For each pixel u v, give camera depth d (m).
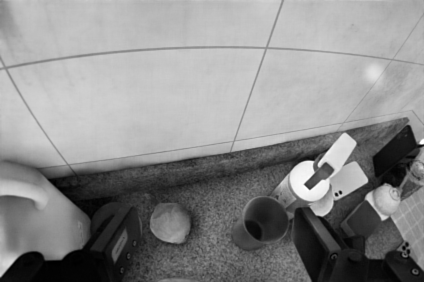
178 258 0.343
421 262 0.398
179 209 0.340
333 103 0.422
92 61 0.194
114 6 0.162
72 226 0.248
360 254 0.067
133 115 0.274
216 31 0.220
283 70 0.301
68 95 0.212
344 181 0.515
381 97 0.482
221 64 0.258
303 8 0.227
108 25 0.173
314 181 0.272
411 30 0.312
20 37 0.141
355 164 0.560
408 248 0.411
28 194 0.153
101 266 0.063
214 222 0.400
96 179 0.330
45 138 0.243
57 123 0.234
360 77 0.379
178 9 0.187
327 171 0.235
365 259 0.064
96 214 0.320
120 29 0.181
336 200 0.484
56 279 0.050
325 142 0.511
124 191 0.382
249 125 0.384
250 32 0.234
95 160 0.319
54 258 0.174
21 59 0.156
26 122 0.211
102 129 0.273
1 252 0.116
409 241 0.432
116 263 0.072
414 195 0.532
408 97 0.554
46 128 0.232
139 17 0.180
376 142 0.652
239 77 0.285
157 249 0.344
